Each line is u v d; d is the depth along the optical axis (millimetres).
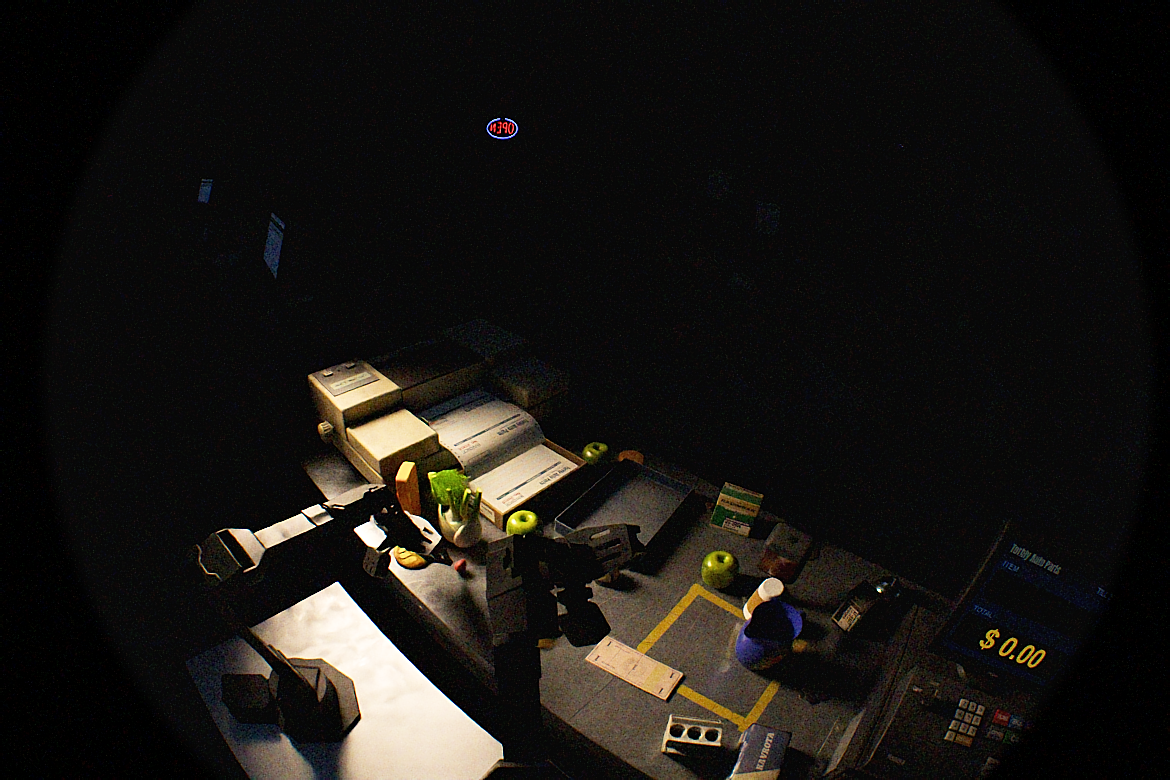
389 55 4550
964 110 2571
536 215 5707
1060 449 1658
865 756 499
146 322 3829
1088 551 1898
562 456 1260
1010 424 2837
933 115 2767
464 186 6083
